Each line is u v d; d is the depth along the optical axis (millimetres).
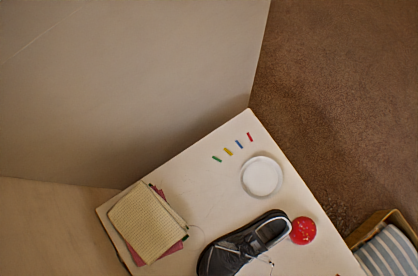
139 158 785
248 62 643
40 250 382
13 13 196
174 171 639
